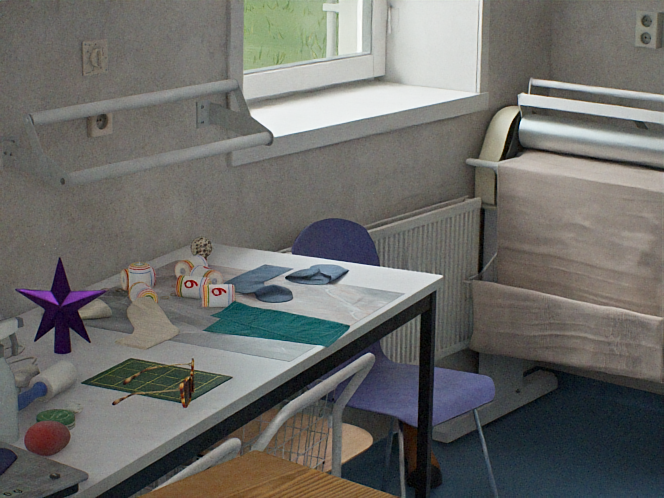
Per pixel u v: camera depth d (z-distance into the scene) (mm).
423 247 4955
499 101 5364
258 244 4487
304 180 4605
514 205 5095
